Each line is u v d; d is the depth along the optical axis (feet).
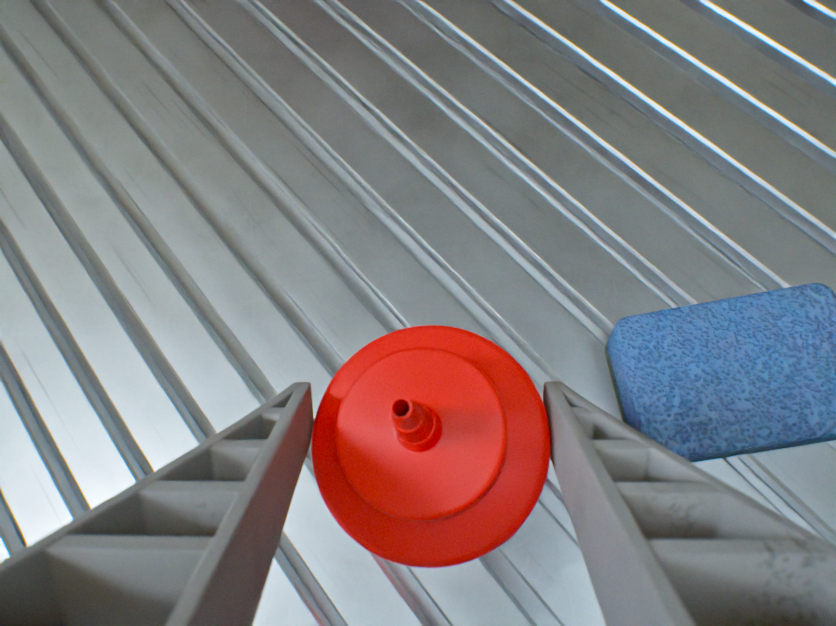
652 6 1.171
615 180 1.056
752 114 1.087
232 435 0.383
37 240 1.231
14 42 1.516
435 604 0.877
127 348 1.108
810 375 0.795
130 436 1.090
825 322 0.814
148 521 0.324
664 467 0.345
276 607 0.910
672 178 1.039
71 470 1.044
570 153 1.090
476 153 1.123
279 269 1.110
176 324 1.107
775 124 1.061
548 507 0.930
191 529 0.325
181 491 0.316
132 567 0.273
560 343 0.974
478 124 1.155
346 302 1.064
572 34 1.180
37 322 1.162
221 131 1.298
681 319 0.849
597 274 1.003
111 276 1.169
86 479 1.033
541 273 1.063
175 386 1.109
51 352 1.133
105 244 1.198
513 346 1.026
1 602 0.255
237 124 1.245
